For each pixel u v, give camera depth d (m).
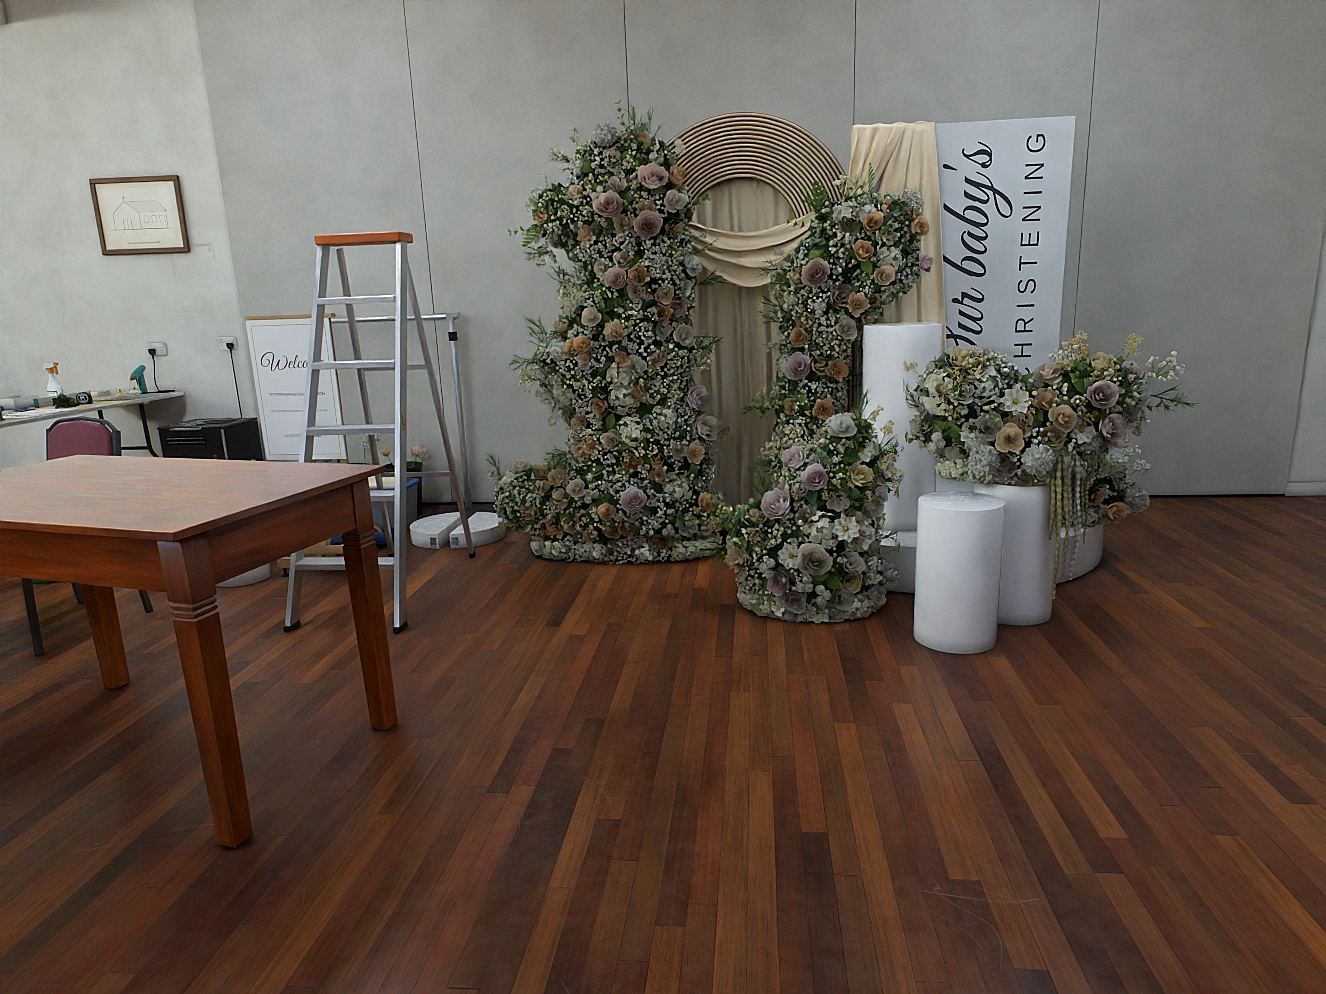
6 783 2.277
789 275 3.705
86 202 5.039
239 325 5.125
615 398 3.845
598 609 3.389
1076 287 4.565
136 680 2.887
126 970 1.613
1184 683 2.596
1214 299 4.509
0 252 5.168
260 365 3.729
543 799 2.115
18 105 4.942
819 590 3.114
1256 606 3.176
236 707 2.665
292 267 4.976
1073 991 1.487
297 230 4.921
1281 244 4.413
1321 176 4.320
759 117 3.850
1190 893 1.713
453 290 4.912
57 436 3.463
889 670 2.757
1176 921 1.640
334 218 4.882
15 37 4.850
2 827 2.080
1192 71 4.266
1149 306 4.550
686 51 4.482
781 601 3.194
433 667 2.905
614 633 3.141
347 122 4.746
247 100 4.773
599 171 3.716
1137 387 2.921
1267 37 4.198
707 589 3.572
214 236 5.009
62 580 1.941
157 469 2.433
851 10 4.357
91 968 1.621
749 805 2.060
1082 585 3.460
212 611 1.875
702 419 3.883
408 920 1.717
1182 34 4.232
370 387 5.103
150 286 5.123
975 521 2.750
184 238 5.008
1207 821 1.937
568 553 4.010
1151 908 1.676
